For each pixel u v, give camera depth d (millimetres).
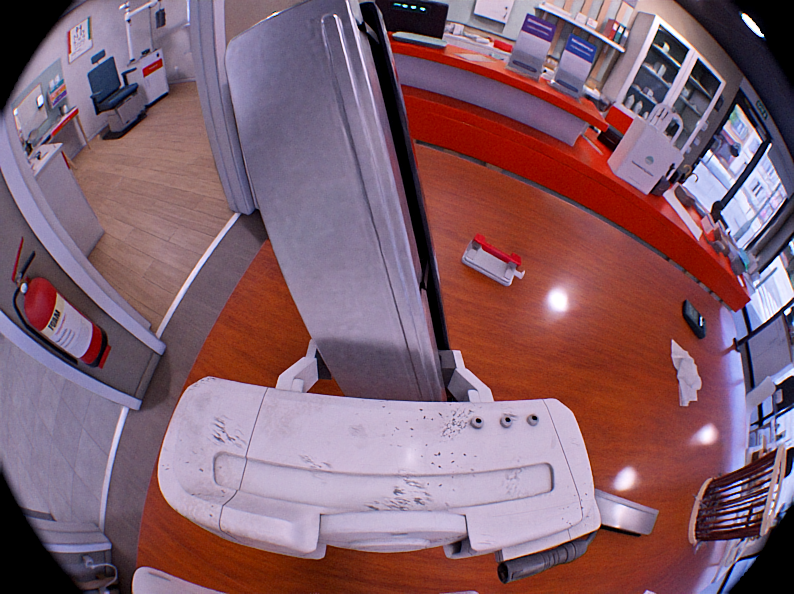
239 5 657
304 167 98
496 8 1609
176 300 1247
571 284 587
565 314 543
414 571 281
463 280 541
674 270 733
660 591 182
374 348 141
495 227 630
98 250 1265
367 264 117
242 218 1581
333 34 69
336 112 87
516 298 541
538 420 125
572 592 249
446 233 594
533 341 500
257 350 413
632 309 590
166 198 1578
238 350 407
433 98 839
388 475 100
